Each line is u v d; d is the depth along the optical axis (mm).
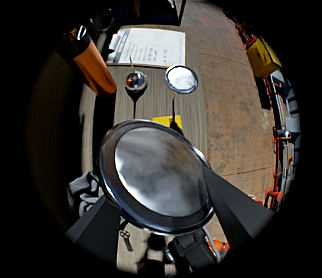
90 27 346
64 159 330
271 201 1159
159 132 87
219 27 1444
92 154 339
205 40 1364
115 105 360
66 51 135
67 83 329
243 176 1183
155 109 367
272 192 1075
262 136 1257
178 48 394
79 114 350
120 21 424
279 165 1288
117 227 56
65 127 342
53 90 264
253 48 1202
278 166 1281
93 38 387
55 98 280
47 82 230
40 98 214
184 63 387
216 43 1374
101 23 405
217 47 1364
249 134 1244
